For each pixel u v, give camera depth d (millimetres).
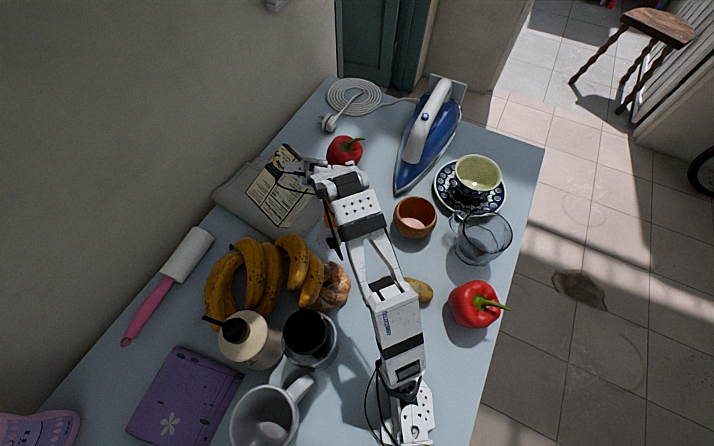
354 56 1980
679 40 1658
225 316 522
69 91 376
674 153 1838
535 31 2481
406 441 410
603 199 1688
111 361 515
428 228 595
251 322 422
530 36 2444
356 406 493
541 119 1984
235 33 566
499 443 1137
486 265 616
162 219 587
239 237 633
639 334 1341
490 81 1990
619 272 1480
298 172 415
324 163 431
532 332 1334
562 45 2394
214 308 507
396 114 821
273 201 503
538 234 1571
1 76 319
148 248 584
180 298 569
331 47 897
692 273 1487
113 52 402
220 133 634
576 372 1261
